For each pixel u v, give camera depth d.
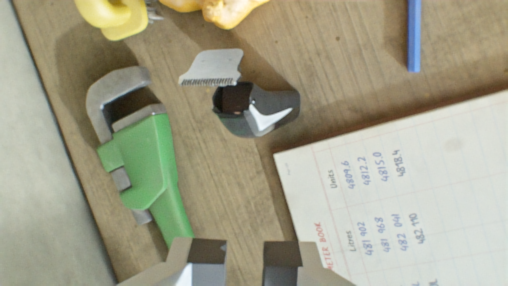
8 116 0.515
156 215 0.501
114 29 0.474
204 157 0.501
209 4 0.435
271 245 0.135
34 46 0.553
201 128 0.498
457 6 0.406
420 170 0.422
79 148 0.551
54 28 0.541
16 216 0.483
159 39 0.500
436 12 0.412
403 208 0.431
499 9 0.396
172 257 0.126
